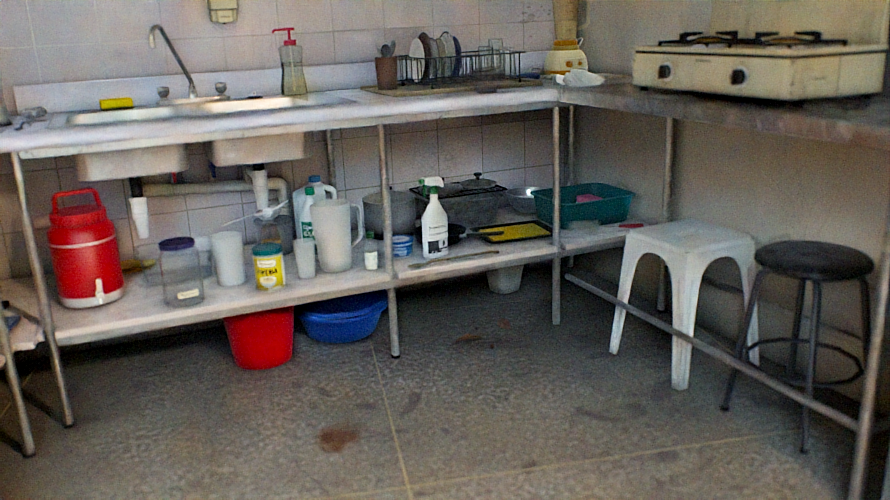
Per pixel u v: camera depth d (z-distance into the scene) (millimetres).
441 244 2762
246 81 2880
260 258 2457
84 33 2645
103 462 2145
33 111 2496
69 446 2236
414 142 3226
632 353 2686
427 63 2883
